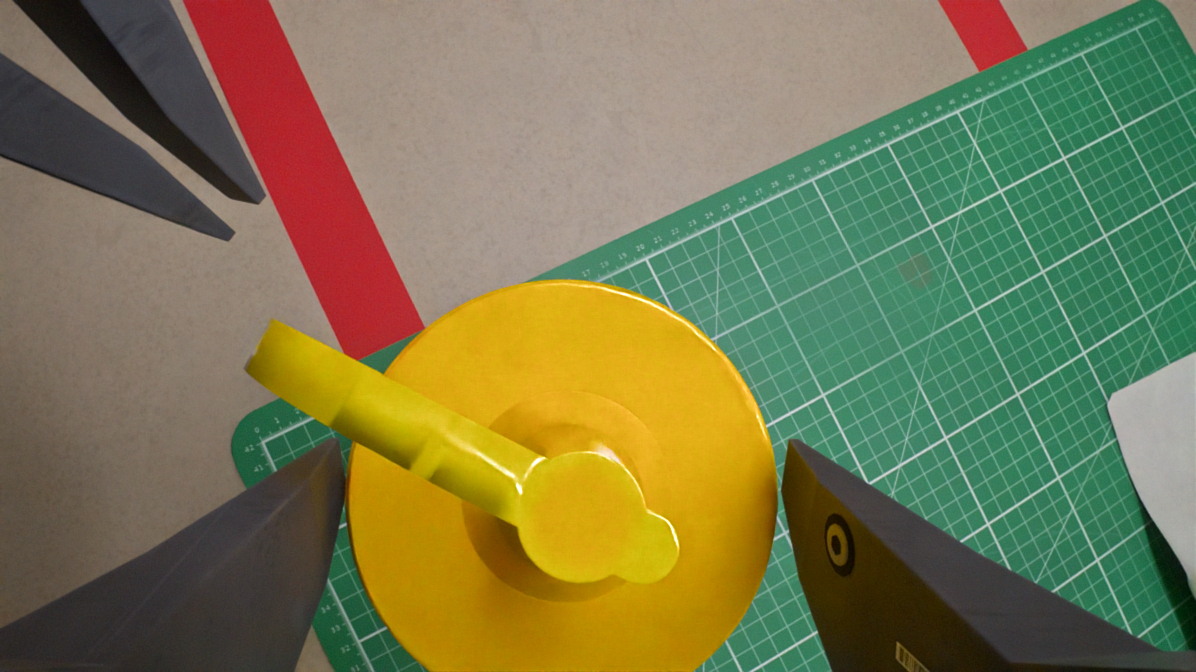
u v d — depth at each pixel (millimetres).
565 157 397
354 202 379
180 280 364
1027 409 409
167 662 77
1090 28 449
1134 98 446
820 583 110
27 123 73
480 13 401
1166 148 445
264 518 97
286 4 388
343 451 361
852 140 416
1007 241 421
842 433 393
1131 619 401
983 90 432
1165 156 444
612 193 397
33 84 73
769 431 388
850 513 100
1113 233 431
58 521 342
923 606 84
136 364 356
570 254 390
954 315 410
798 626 377
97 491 346
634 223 397
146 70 81
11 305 352
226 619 88
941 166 421
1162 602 405
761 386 391
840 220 409
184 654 80
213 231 93
